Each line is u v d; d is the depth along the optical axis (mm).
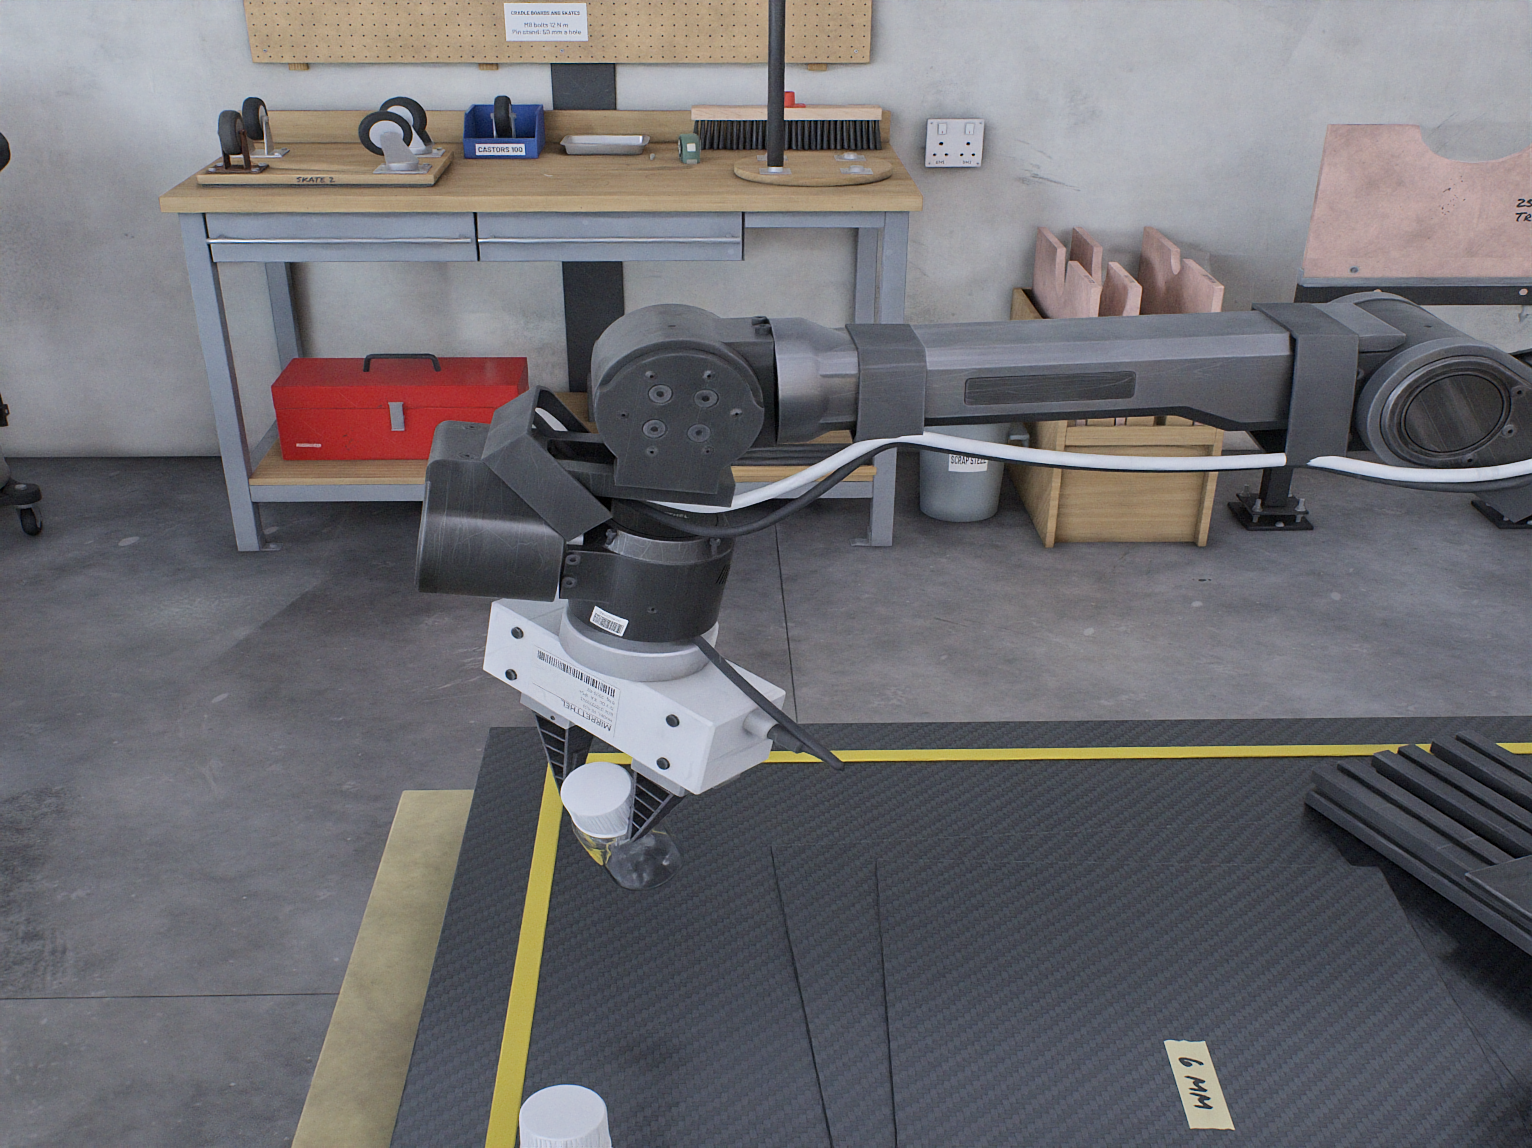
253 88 3699
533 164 3495
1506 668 3110
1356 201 3416
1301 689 3029
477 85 3710
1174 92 3763
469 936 850
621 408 591
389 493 3536
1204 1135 709
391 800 2665
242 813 2628
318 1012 2181
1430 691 3024
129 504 3852
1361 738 1043
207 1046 2119
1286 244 3956
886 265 3308
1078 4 3658
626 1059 765
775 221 3255
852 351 607
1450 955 839
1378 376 614
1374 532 3726
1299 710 2956
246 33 3638
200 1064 2087
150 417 4099
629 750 680
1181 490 3605
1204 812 963
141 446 4139
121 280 3917
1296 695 3008
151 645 3176
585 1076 754
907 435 614
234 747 2819
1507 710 2959
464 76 3699
